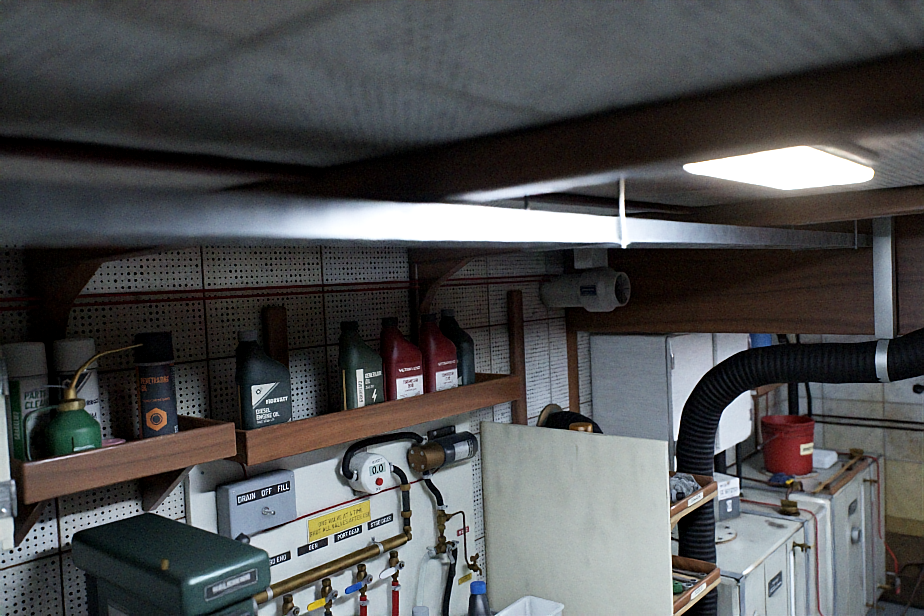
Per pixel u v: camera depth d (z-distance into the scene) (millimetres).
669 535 1849
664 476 1842
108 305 1400
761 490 3251
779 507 3009
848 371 1872
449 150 670
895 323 1853
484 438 2198
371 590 1858
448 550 1970
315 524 1726
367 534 1850
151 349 1323
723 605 2341
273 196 549
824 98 471
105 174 764
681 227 1067
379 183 728
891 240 1826
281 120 558
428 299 1982
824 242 1593
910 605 4035
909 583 4032
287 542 1671
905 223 1903
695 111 525
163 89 458
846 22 387
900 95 445
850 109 462
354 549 1818
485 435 2195
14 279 1280
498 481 2175
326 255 1787
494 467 2181
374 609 1865
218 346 1571
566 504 2030
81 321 1363
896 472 4042
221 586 1055
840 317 2013
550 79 475
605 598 1970
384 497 1893
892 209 1263
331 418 1522
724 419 2819
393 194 717
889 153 862
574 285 2359
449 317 2035
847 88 463
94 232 463
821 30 399
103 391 1391
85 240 526
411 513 1892
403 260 1980
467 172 658
